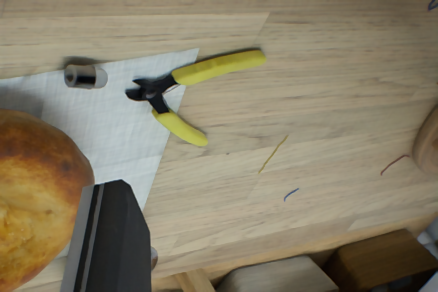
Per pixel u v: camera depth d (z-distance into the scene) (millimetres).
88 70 525
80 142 601
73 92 551
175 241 809
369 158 868
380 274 2825
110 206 180
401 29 686
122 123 606
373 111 784
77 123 581
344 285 2861
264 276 2601
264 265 2646
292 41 625
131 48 544
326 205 916
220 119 667
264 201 831
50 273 742
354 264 2832
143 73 570
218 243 862
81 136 595
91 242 171
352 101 748
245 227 861
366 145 838
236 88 641
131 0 507
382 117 803
